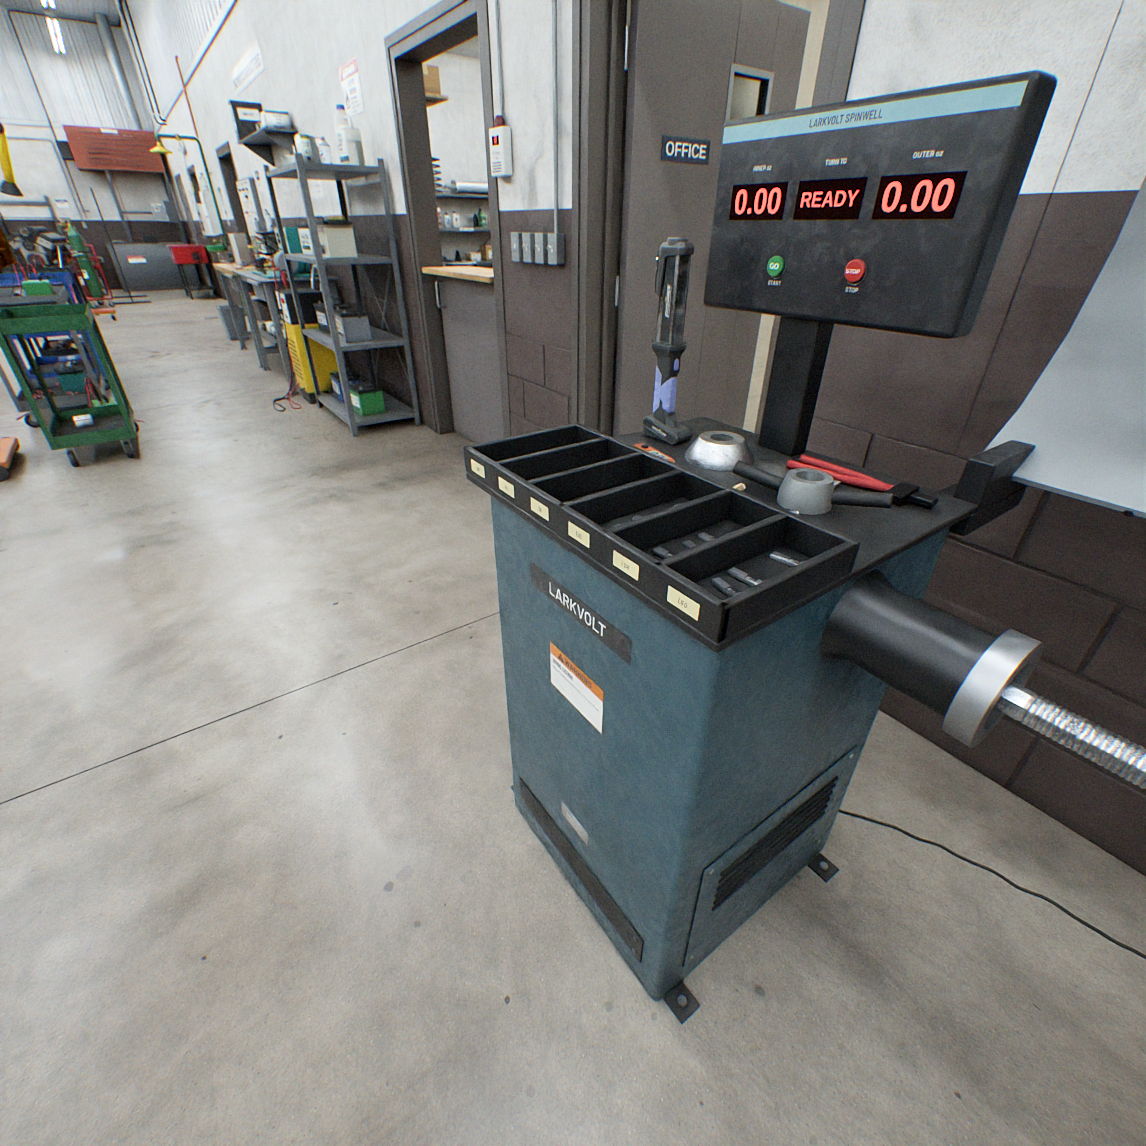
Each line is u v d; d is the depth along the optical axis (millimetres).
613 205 2184
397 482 3271
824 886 1277
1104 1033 1047
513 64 2223
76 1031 1040
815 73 2693
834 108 788
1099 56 985
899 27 1200
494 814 1429
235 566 2458
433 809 1440
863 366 1473
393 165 3344
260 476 3338
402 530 2757
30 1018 1057
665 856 865
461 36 2607
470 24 2451
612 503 800
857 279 823
